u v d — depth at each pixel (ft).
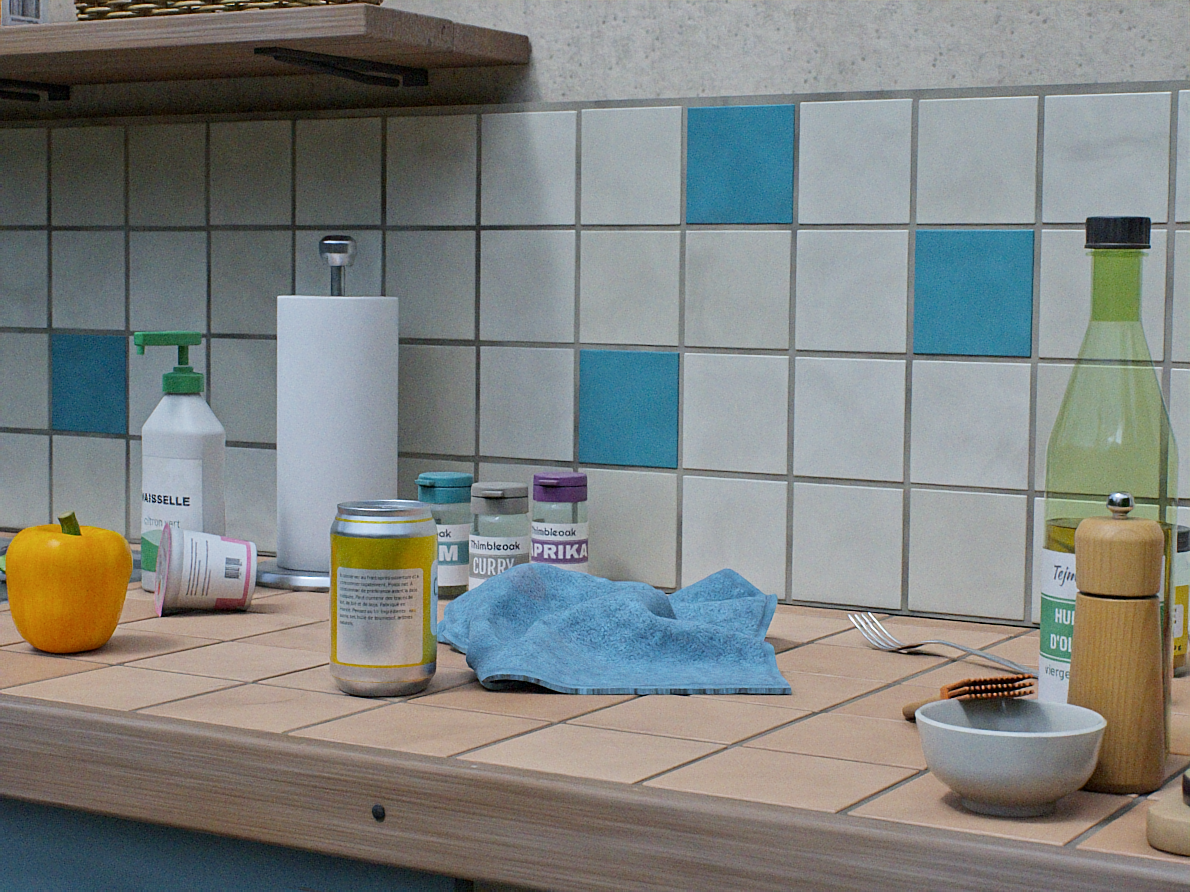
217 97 6.742
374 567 4.381
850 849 3.418
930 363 5.516
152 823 4.150
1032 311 5.379
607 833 3.639
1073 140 5.301
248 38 5.674
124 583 4.904
